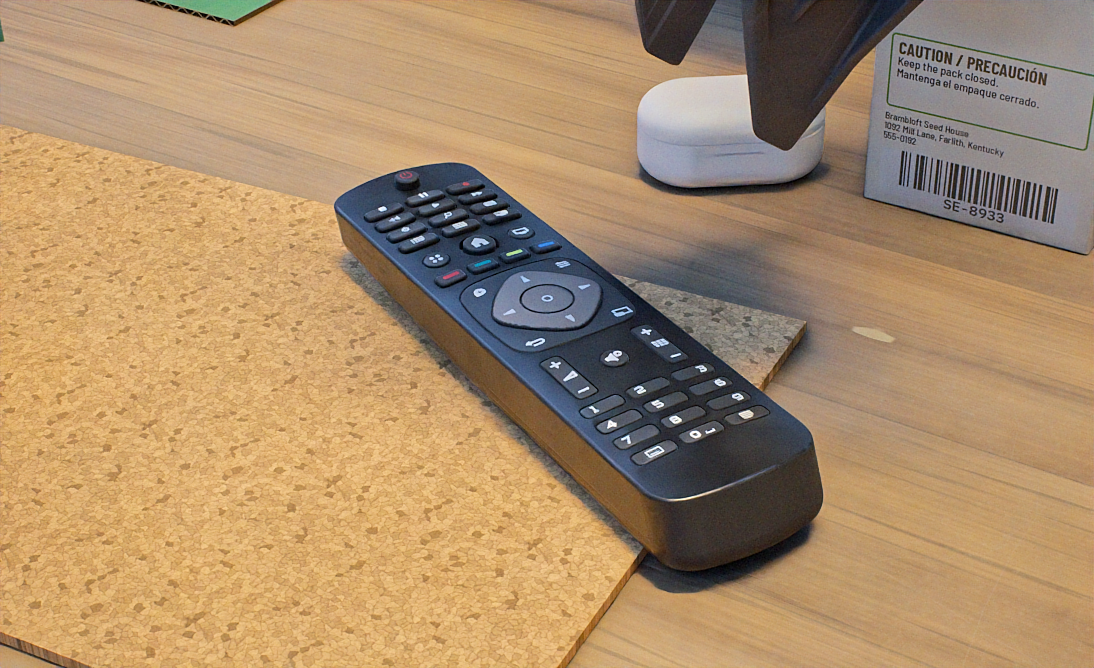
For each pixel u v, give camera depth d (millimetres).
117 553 456
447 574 448
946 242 584
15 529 465
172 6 749
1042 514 469
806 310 552
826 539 462
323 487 477
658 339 493
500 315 502
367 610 437
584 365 483
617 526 462
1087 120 552
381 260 538
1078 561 454
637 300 511
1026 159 570
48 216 600
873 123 593
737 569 453
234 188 614
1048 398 512
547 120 661
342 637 429
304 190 620
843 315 549
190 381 519
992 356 529
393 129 657
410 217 548
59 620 436
